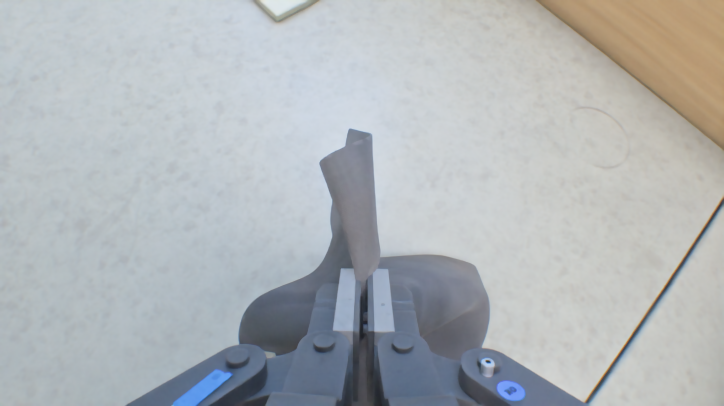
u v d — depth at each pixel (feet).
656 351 0.796
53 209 0.770
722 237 0.928
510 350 0.765
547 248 0.862
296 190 0.848
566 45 1.128
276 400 0.230
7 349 0.664
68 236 0.753
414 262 0.702
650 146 1.014
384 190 0.872
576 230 0.888
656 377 0.775
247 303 0.744
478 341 0.717
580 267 0.853
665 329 0.818
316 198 0.846
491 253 0.842
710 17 0.894
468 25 1.113
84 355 0.675
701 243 0.915
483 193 0.898
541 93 1.042
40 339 0.676
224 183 0.835
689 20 0.929
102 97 0.884
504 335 0.775
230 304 0.739
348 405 0.310
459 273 0.696
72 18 0.965
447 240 0.842
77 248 0.746
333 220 0.657
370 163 0.441
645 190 0.956
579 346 0.783
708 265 0.892
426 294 0.569
